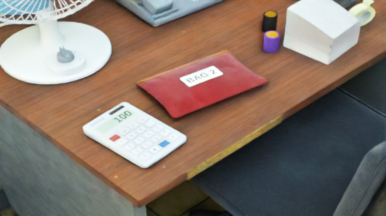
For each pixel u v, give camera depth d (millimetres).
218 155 1167
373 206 1062
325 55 1319
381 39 1391
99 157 1157
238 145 1193
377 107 1925
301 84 1290
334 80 1298
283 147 1522
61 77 1290
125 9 1478
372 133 1552
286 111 1238
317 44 1311
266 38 1332
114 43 1389
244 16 1454
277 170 1461
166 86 1252
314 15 1293
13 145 1456
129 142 1163
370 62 1350
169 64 1338
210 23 1437
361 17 1423
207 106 1248
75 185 1316
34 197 1633
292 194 1415
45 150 1307
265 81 1276
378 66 1816
